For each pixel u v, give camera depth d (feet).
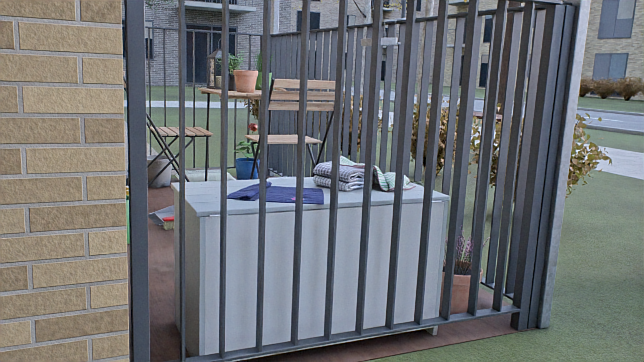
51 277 4.367
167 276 7.725
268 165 14.773
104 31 4.191
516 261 6.881
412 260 6.012
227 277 5.200
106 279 4.536
